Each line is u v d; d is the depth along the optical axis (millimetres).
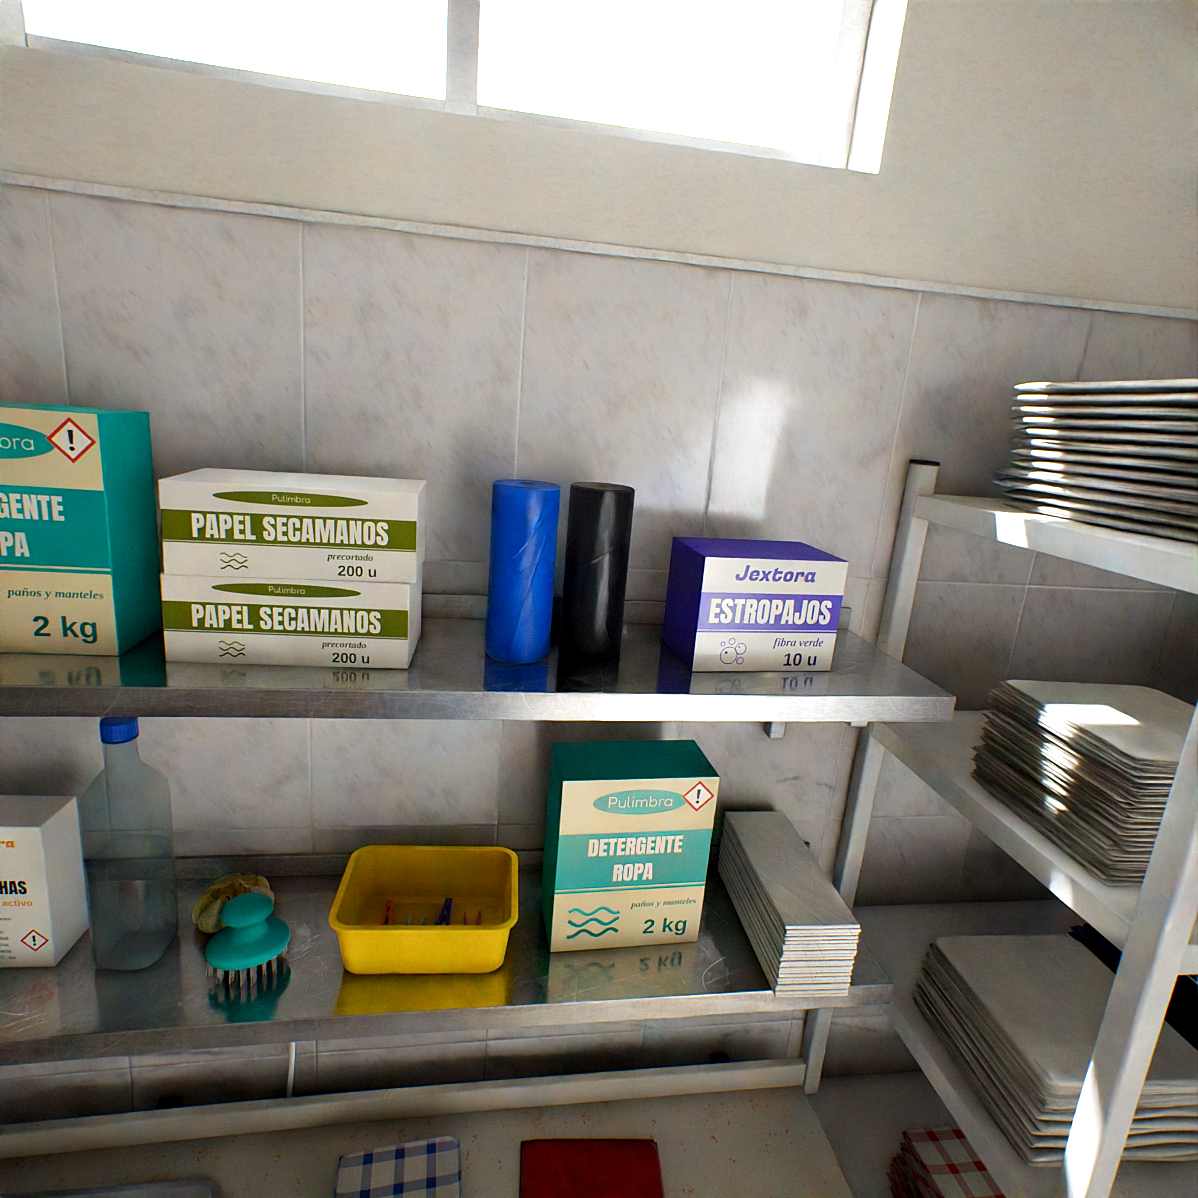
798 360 879
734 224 828
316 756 915
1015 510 814
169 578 662
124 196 727
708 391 873
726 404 880
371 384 813
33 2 760
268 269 768
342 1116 978
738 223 828
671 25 853
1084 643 1048
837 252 853
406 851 901
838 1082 1179
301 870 944
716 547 791
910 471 930
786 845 934
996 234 877
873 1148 1078
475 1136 979
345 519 669
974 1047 810
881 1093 1167
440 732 932
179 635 676
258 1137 958
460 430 841
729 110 885
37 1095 977
